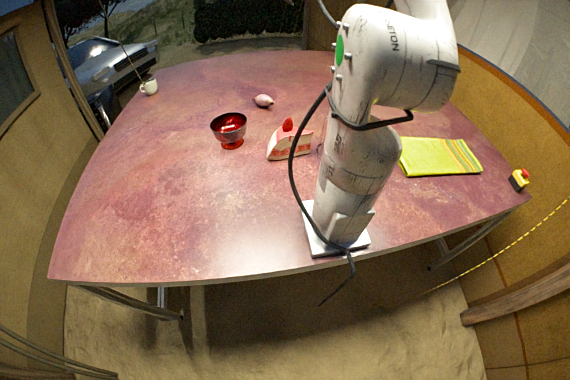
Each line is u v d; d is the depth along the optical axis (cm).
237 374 81.5
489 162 57.5
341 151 19.9
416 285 112.9
